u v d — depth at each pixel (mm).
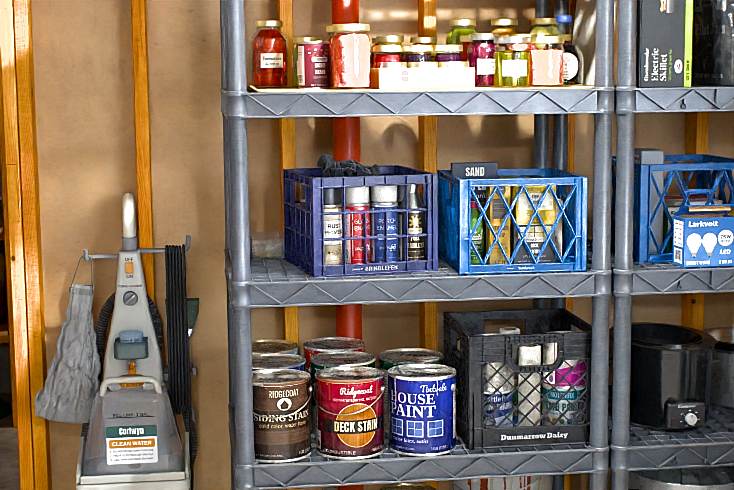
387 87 3043
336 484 3118
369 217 3154
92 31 3691
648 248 3283
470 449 3205
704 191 3288
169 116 3750
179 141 3763
